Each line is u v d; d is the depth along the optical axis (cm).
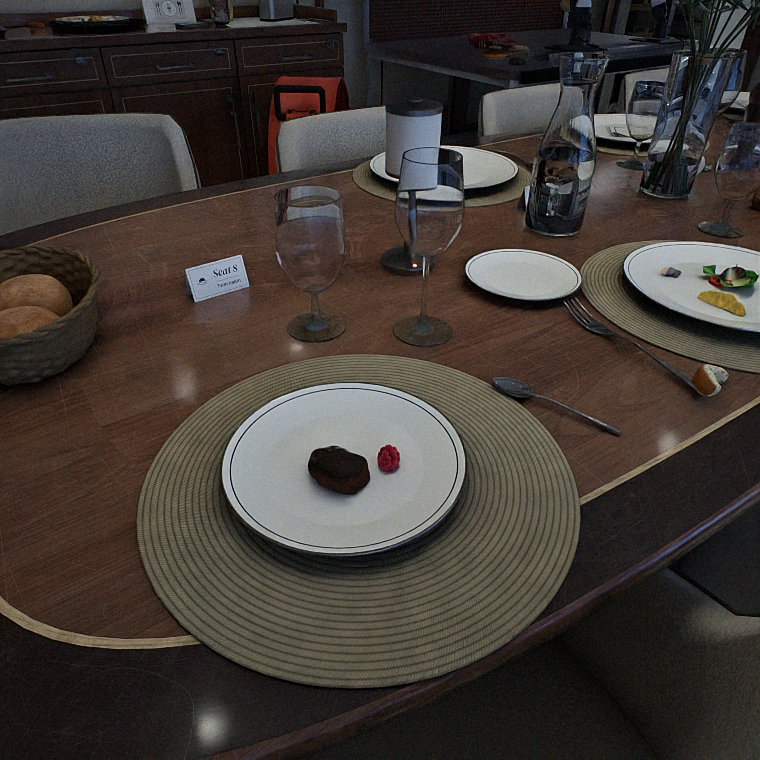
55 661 38.3
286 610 41.1
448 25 329.3
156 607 41.5
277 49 250.9
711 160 134.6
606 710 61.9
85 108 222.2
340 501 48.4
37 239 94.2
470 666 38.4
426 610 41.2
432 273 85.5
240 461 51.1
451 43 308.1
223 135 255.9
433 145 75.6
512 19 352.1
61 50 209.6
